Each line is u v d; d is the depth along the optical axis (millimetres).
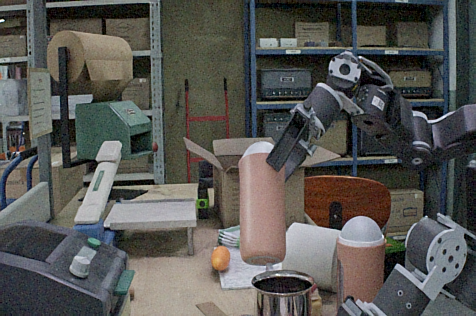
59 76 1680
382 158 4379
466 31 4183
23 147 9311
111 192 1913
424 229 603
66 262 719
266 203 797
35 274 659
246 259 795
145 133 1934
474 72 4137
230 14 4593
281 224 799
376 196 2576
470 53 4185
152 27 4163
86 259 709
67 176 2303
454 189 4357
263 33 4645
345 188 2565
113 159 1364
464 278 616
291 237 1002
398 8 4723
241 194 826
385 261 3400
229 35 4613
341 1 4484
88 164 4177
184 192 1948
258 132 4738
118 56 1901
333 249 957
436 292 579
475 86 4128
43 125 1481
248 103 4649
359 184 2552
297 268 986
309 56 4680
